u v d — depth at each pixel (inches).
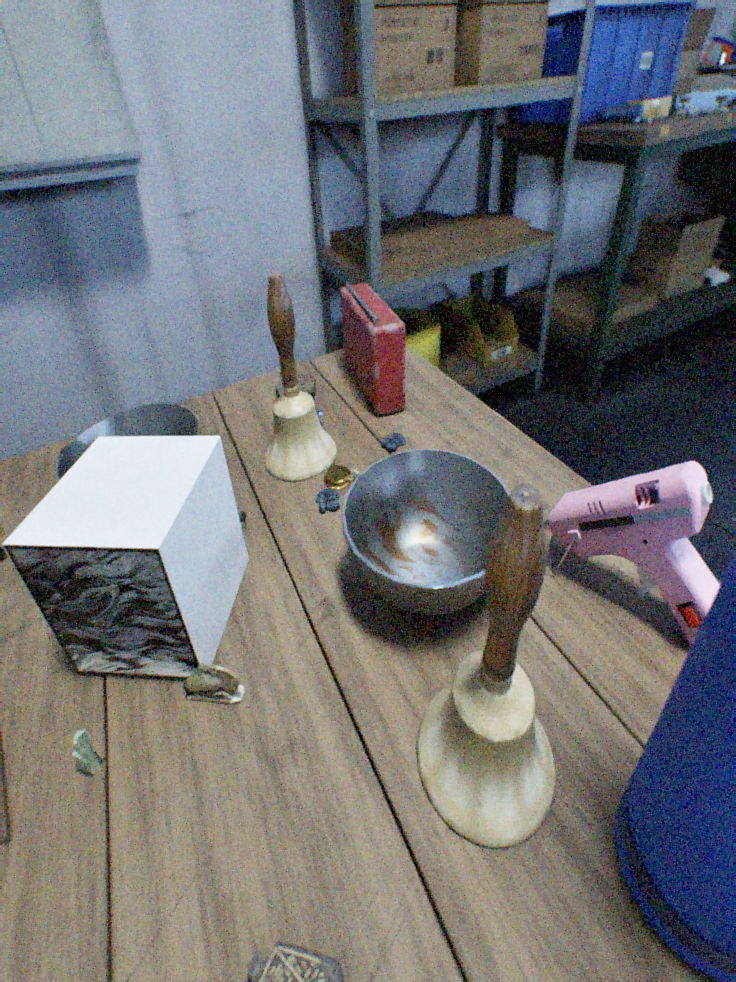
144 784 10.69
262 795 10.36
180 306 67.35
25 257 56.54
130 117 56.00
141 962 8.50
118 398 68.29
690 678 6.78
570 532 13.41
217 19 56.29
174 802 10.37
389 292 60.85
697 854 6.93
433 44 54.69
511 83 57.22
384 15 51.13
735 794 6.10
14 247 55.68
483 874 9.07
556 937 8.36
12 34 48.47
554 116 70.74
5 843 9.98
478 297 86.16
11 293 57.28
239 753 11.06
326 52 63.31
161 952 8.58
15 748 11.52
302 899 8.98
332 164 69.68
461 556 14.84
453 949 8.40
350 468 18.99
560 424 75.58
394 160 74.10
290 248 71.75
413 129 73.55
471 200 84.13
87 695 12.41
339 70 64.97
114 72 53.33
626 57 66.88
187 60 56.45
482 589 12.39
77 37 50.80
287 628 13.56
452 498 15.54
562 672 12.00
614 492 12.28
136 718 11.85
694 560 11.90
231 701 11.89
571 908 8.63
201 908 8.99
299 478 18.53
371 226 55.76
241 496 18.14
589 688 11.65
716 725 6.18
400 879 9.10
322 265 73.08
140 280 63.48
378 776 10.60
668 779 7.27
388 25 51.71
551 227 96.23
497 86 56.47
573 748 10.64
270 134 64.01
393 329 19.89
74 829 10.13
